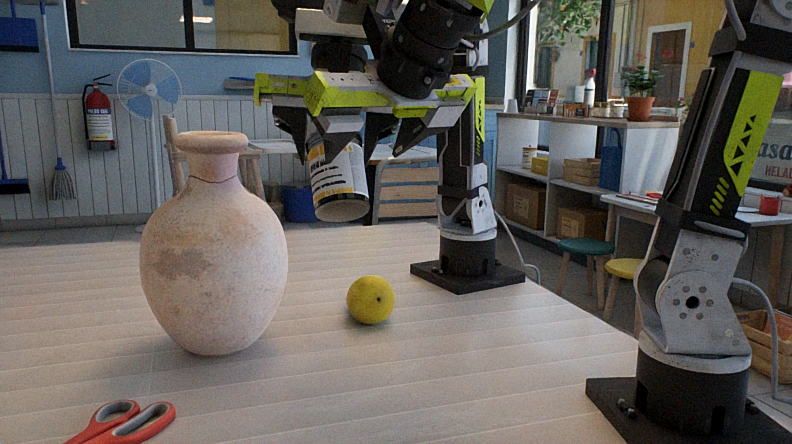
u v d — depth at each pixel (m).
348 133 0.578
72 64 4.396
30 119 4.376
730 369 0.547
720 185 0.526
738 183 0.524
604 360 0.747
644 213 2.968
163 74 4.598
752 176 3.128
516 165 4.653
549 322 0.865
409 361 0.737
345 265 1.130
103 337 0.801
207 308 0.679
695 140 0.561
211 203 0.692
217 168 0.703
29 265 1.114
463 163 0.974
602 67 4.109
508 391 0.668
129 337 0.801
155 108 4.421
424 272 1.048
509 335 0.818
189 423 0.600
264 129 4.910
